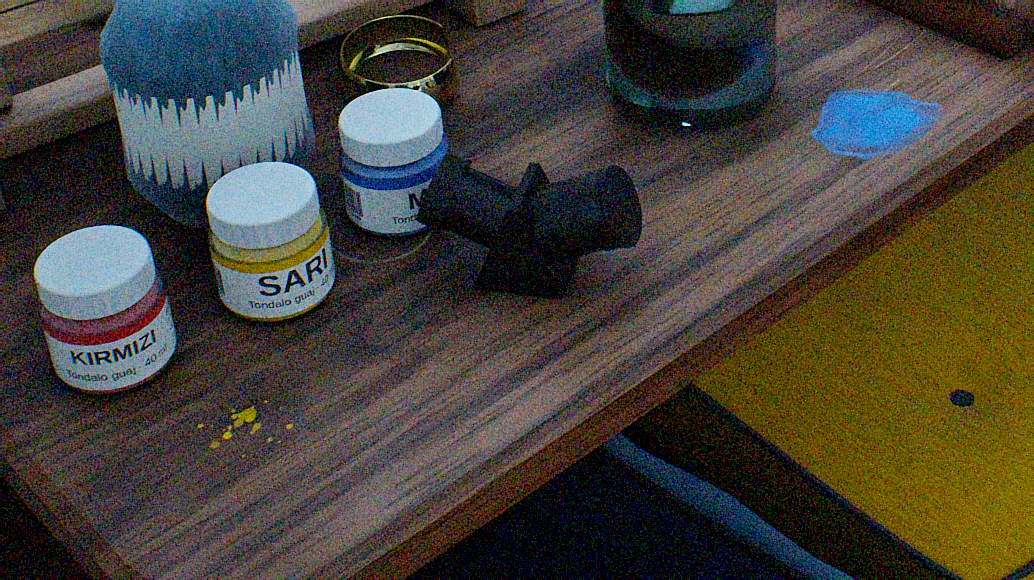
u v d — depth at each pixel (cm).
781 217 64.6
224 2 59.5
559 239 59.1
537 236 59.2
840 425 94.2
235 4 59.5
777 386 97.1
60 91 69.3
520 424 54.6
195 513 50.9
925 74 73.7
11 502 111.3
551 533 105.0
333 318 59.2
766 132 69.7
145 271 54.9
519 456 53.8
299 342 58.0
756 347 100.0
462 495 52.3
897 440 93.0
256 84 60.0
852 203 65.4
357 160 61.8
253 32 59.7
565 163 67.7
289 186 58.5
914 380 97.9
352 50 73.8
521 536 106.3
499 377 56.6
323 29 75.3
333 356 57.4
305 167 63.9
